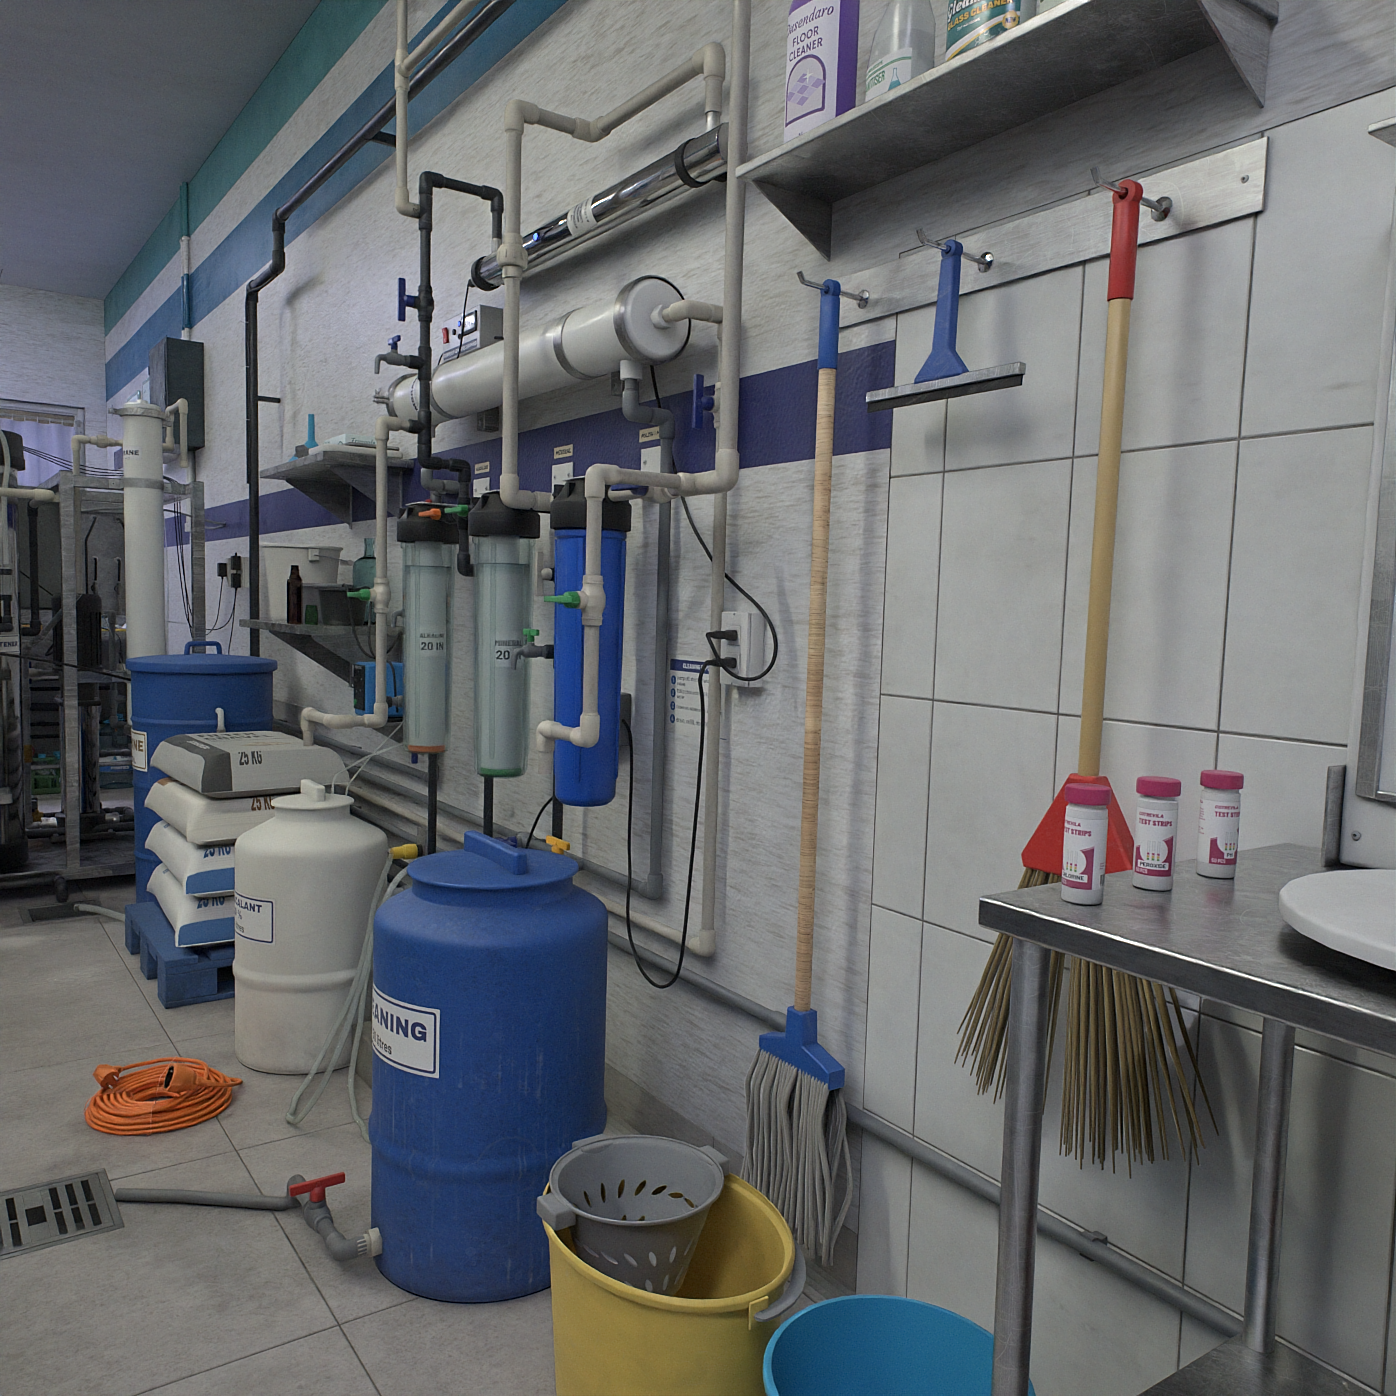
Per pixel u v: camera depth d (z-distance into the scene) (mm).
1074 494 1325
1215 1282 1208
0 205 5537
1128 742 1274
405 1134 1656
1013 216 1388
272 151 4030
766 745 1811
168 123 4497
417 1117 1642
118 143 4719
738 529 1857
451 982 1610
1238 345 1161
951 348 1374
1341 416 1081
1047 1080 1303
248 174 4304
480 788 2720
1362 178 1062
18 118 4507
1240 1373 1074
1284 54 1119
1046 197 1349
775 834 1797
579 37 2241
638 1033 2154
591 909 1750
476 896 1656
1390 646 981
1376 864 998
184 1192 1904
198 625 3920
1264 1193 1096
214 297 4812
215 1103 2247
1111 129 1276
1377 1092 1070
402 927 1650
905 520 1548
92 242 6064
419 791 3045
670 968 1991
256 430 3997
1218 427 1180
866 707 1620
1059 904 854
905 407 1543
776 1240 1404
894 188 1551
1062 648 1346
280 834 2422
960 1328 1239
